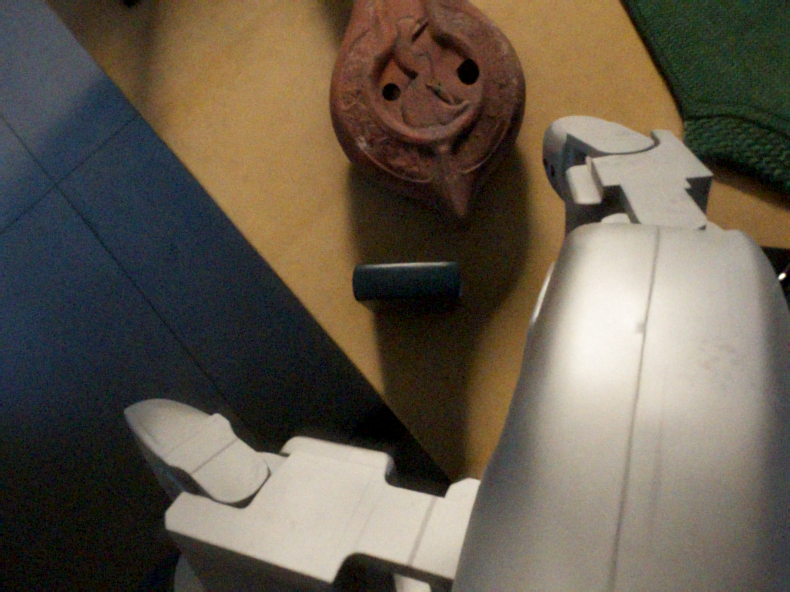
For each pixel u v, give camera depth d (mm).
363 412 1040
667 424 61
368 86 212
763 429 58
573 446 63
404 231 237
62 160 1162
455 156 208
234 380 1069
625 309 74
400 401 227
